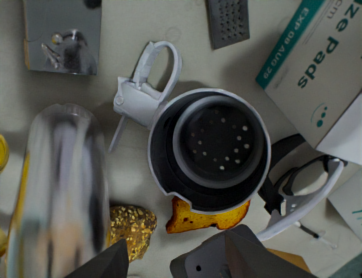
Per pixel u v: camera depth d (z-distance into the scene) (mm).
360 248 552
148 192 408
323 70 255
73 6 264
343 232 517
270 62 315
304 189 444
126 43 294
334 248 525
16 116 322
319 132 246
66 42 280
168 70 315
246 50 313
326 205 471
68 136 269
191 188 321
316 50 265
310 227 497
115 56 300
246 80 333
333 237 522
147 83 298
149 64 296
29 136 293
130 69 309
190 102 310
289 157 405
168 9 282
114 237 396
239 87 336
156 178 286
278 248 519
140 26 287
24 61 291
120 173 383
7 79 299
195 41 301
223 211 273
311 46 271
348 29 241
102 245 212
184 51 306
